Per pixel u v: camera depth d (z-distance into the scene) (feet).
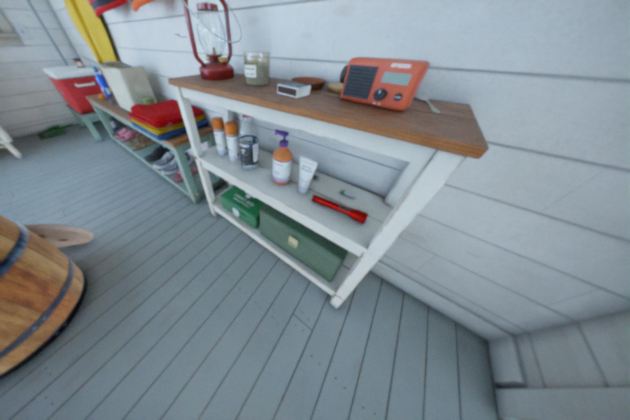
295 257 2.567
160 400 1.818
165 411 1.766
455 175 1.615
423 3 1.250
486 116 1.328
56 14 6.157
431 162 0.958
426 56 1.365
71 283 2.339
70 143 6.276
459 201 1.693
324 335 2.218
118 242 3.227
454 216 1.781
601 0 0.904
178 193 4.252
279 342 2.167
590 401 1.299
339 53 1.697
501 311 1.955
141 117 3.213
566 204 1.303
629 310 1.366
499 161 1.402
